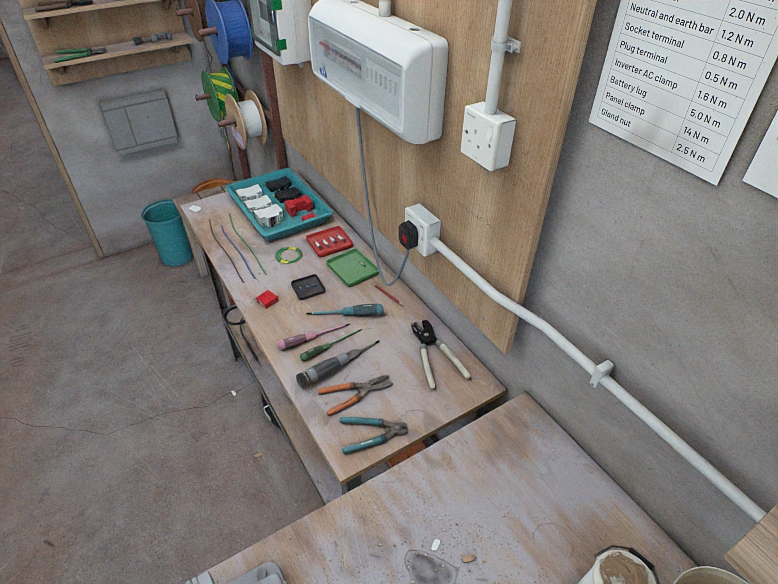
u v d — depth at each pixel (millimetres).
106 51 2163
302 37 1342
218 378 2248
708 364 739
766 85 550
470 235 1066
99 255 2840
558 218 895
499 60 788
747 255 636
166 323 2489
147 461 1951
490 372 1269
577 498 980
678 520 898
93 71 2278
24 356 2325
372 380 1235
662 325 785
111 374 2256
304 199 1761
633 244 778
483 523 944
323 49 1132
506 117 840
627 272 807
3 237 2992
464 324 1306
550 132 784
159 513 1804
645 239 757
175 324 2485
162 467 1934
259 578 850
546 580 871
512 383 1209
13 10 2033
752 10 531
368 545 913
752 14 532
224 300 2118
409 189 1214
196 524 1778
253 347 1984
